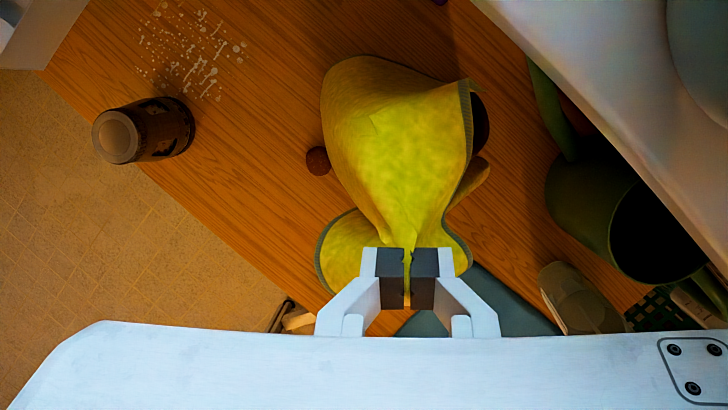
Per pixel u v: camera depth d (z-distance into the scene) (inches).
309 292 17.93
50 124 47.98
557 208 14.62
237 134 16.27
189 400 3.75
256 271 51.02
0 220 52.67
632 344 3.95
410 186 6.35
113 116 12.84
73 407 3.66
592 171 12.63
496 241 16.62
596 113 5.04
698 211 5.10
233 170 16.70
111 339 4.35
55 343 57.92
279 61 15.36
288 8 14.79
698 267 11.06
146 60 15.71
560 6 4.57
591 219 11.94
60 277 54.30
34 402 3.58
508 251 16.70
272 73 15.51
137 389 3.85
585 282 14.55
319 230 17.10
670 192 5.13
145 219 50.41
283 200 16.87
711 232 5.17
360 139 6.49
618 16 4.54
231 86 15.76
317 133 16.01
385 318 17.99
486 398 3.64
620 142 5.19
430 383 3.82
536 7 4.61
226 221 17.34
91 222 51.28
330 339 4.34
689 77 4.29
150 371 4.02
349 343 4.27
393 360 4.05
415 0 14.37
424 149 6.35
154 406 3.70
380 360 4.06
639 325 43.74
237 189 16.91
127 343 4.30
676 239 12.66
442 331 17.78
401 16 14.57
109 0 15.13
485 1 4.79
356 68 9.80
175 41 15.42
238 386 3.88
